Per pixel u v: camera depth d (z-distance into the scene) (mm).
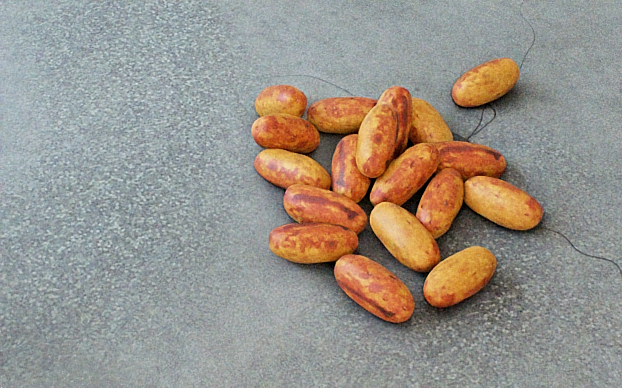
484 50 2182
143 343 1703
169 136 2009
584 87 2112
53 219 1871
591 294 1778
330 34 2209
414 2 2282
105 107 2059
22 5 2260
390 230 1793
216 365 1678
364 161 1844
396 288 1704
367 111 1977
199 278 1790
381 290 1703
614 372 1678
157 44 2182
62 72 2123
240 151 1985
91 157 1971
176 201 1902
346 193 1865
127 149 1985
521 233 1863
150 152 1981
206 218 1877
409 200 1910
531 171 1960
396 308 1697
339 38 2201
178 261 1813
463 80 2037
